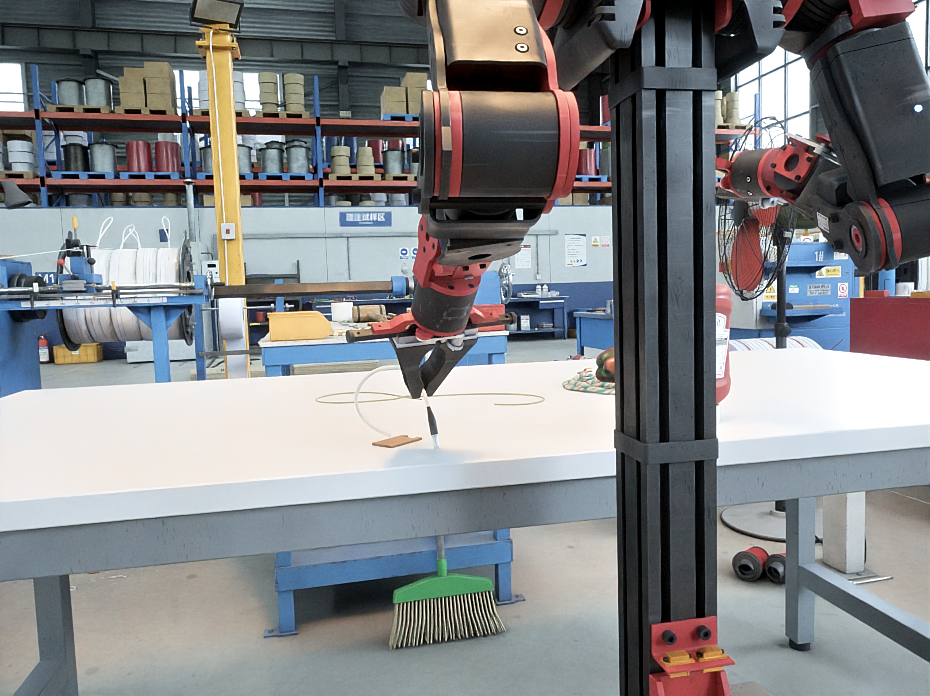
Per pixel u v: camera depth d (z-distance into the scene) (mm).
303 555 1937
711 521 552
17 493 617
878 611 1440
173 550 638
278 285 3308
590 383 1170
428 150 358
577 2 510
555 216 12636
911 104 518
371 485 661
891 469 792
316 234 11610
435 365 710
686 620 552
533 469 693
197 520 640
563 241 12705
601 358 1106
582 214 12756
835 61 539
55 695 1297
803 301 3739
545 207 429
